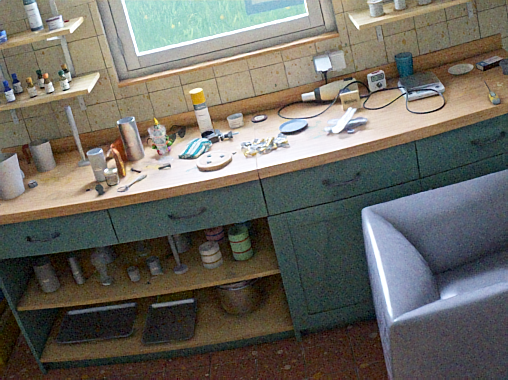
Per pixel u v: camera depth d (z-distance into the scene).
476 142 2.300
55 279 2.718
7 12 2.963
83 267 2.872
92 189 2.530
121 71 3.007
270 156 2.433
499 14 2.822
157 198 2.403
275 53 2.918
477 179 2.123
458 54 2.843
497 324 1.499
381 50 2.886
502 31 2.835
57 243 2.497
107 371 2.623
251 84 2.949
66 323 2.913
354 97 2.644
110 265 2.843
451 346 1.524
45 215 2.448
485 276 1.891
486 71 2.617
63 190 2.582
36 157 2.823
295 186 2.390
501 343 1.509
